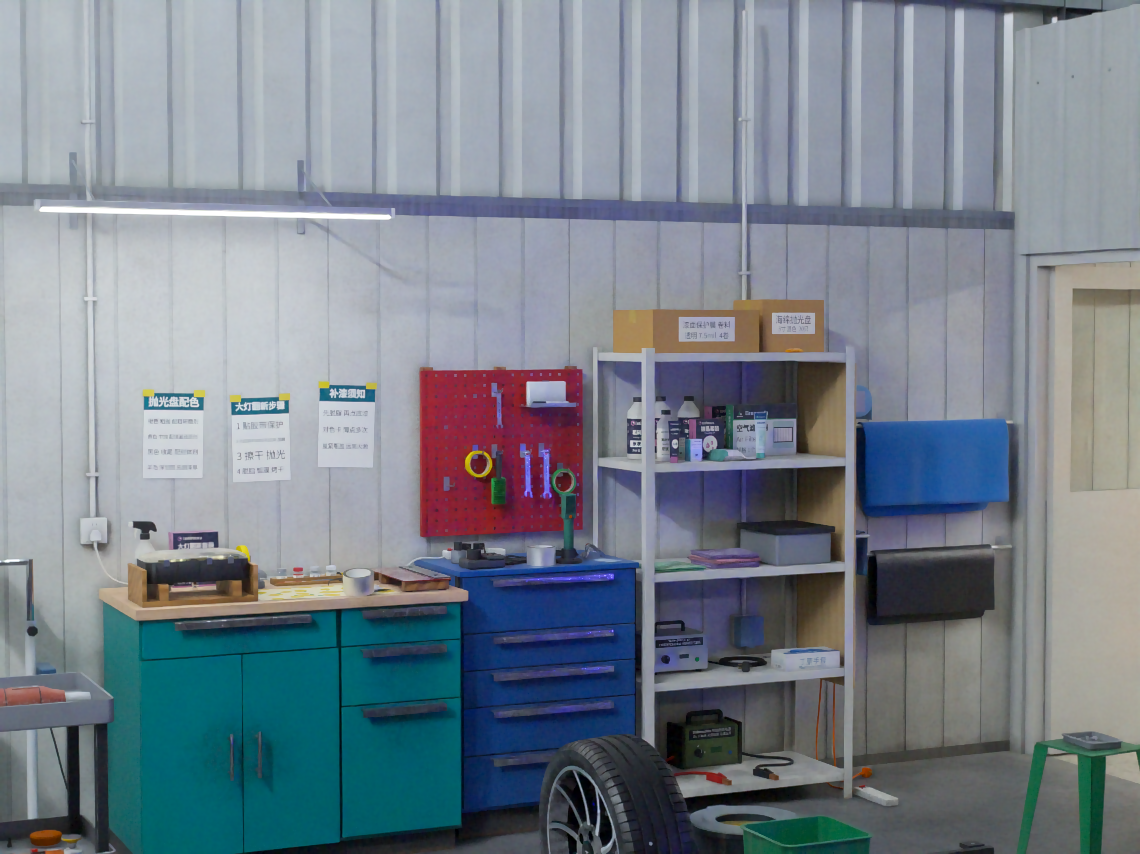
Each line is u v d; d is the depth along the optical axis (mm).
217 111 7134
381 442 7354
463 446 7436
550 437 7579
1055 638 8435
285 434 7201
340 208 6793
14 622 6840
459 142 7516
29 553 6851
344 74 7320
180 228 7017
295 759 6645
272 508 7196
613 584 7232
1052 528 8406
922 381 8312
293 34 7236
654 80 7837
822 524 7858
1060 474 8410
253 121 7217
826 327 8116
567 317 7639
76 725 4793
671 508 7857
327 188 7324
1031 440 8424
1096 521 8506
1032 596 8439
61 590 6901
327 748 6689
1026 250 8384
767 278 7990
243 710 6565
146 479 7005
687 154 7941
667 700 7885
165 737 6463
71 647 6923
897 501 8121
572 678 7181
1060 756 8450
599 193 7760
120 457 6965
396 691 6781
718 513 7944
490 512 7491
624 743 5505
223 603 6546
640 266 7757
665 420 7429
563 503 7227
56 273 6849
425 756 6834
